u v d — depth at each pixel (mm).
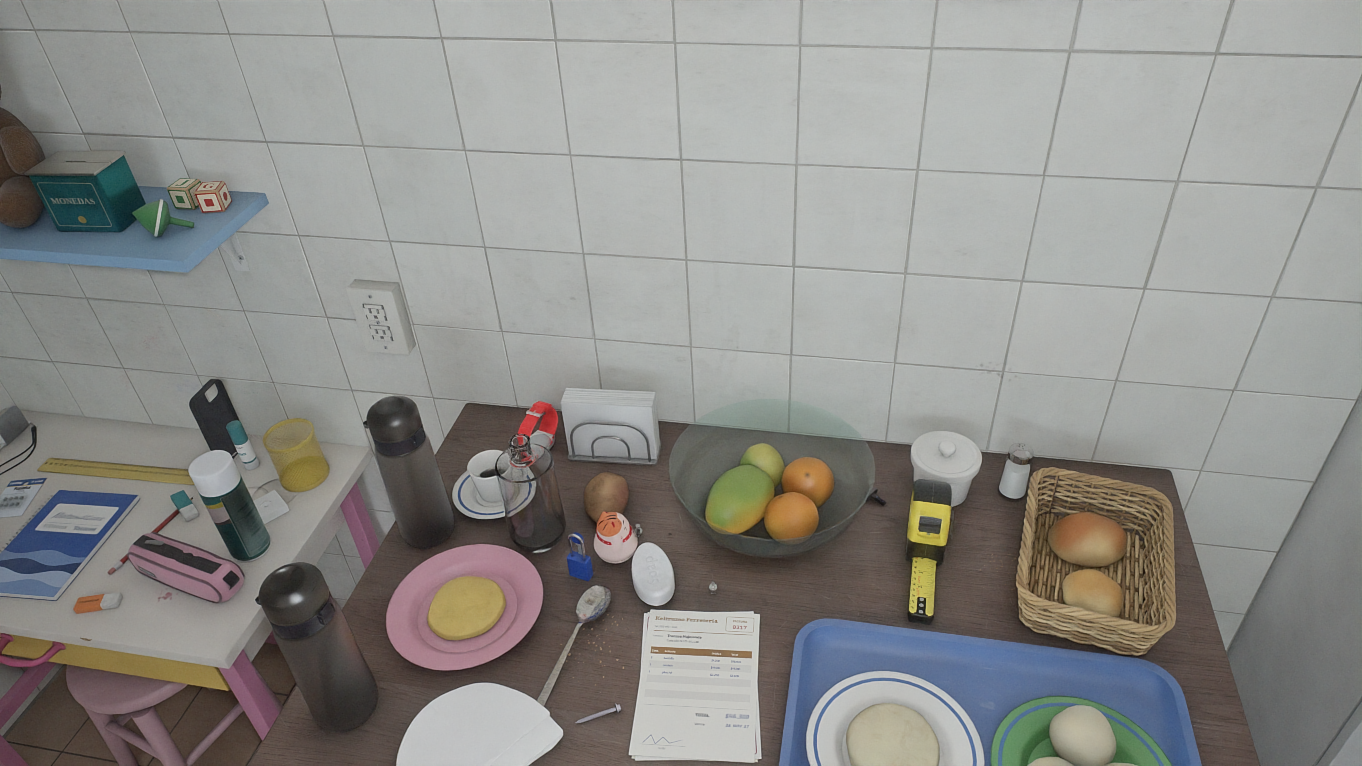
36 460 1674
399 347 1460
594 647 1147
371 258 1397
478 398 1535
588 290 1357
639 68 1134
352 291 1408
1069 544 1187
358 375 1557
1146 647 1076
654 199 1241
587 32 1119
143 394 1696
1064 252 1173
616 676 1113
